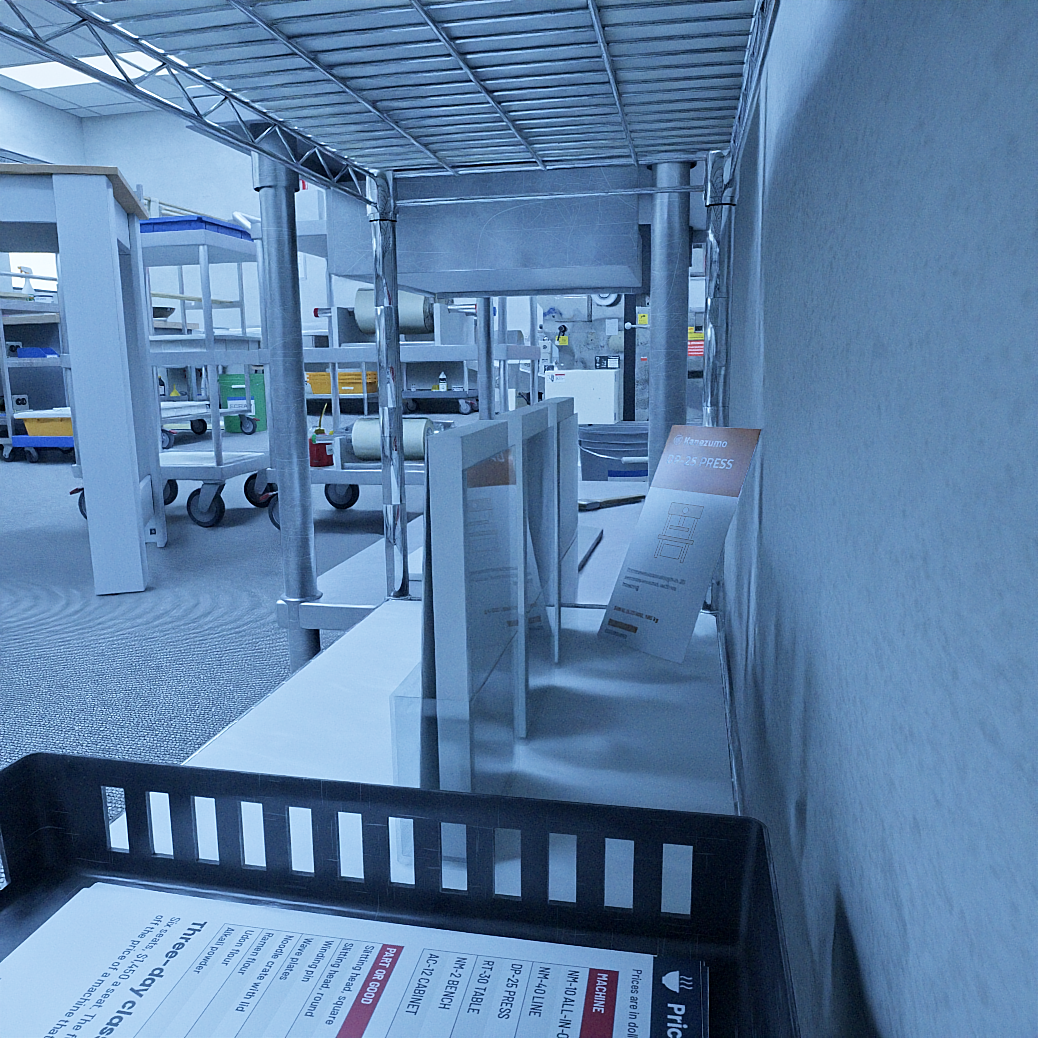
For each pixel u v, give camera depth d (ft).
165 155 27.131
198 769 1.259
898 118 0.845
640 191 2.538
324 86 1.822
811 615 1.367
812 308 1.433
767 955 0.928
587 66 1.723
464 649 1.297
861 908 0.928
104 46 1.430
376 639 2.491
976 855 0.576
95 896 1.231
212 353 7.984
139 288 7.111
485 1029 0.979
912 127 0.791
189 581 6.398
